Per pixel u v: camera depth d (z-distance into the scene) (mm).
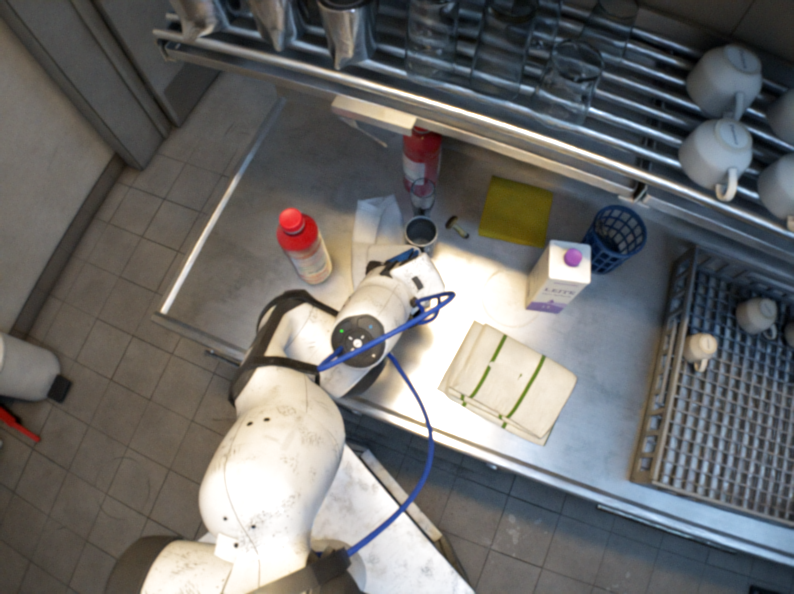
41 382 1785
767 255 1029
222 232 1111
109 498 1745
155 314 1046
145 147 2142
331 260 1084
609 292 1051
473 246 1089
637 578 1631
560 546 1677
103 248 2076
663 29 669
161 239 2083
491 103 639
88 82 1688
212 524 371
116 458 1793
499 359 990
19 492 1745
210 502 369
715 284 1053
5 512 1719
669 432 955
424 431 962
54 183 1845
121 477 1770
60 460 1789
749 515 847
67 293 2012
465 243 1092
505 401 973
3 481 1758
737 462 923
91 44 1625
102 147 2031
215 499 367
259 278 1074
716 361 998
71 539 1693
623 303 1043
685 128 628
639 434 955
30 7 1323
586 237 1075
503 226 1092
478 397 978
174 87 2101
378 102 697
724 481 908
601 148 668
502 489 1746
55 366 1873
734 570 1620
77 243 2079
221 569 354
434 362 1010
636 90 651
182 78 2125
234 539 365
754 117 638
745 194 591
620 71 713
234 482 366
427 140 947
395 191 1135
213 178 2173
